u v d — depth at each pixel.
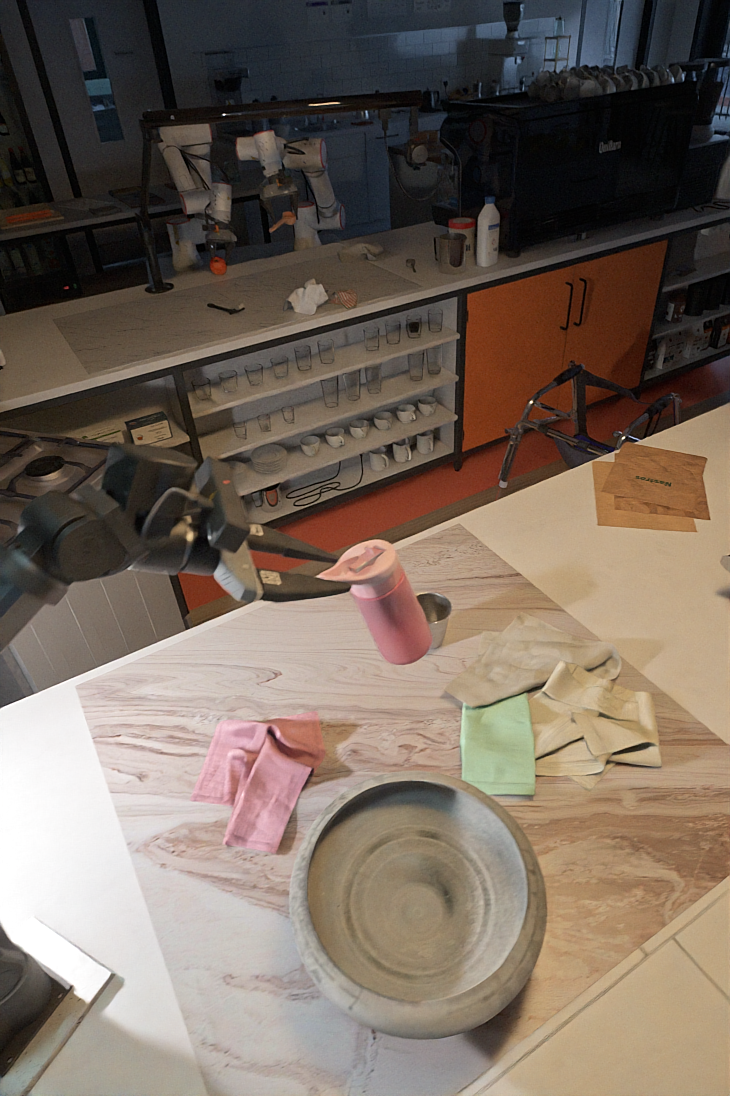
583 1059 0.734
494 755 1.011
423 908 0.850
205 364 2.359
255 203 5.928
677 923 0.834
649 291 3.322
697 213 3.292
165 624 2.082
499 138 2.675
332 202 3.304
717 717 1.062
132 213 4.003
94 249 6.056
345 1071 0.737
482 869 0.852
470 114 2.763
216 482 0.662
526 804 0.965
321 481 3.095
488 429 3.246
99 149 5.788
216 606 2.645
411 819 0.904
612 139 2.821
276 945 0.839
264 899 0.883
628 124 2.823
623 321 3.338
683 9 7.732
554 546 1.406
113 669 1.209
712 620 1.221
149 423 2.402
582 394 2.729
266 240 5.066
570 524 1.460
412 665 1.177
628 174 2.959
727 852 0.897
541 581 1.326
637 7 7.677
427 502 3.106
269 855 0.928
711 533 1.410
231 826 0.951
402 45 6.497
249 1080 0.735
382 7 6.231
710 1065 0.724
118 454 0.615
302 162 3.016
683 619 1.227
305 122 6.311
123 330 2.494
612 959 0.807
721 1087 0.709
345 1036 0.762
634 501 1.507
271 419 2.771
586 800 0.965
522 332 3.036
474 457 3.382
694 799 0.957
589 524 1.456
